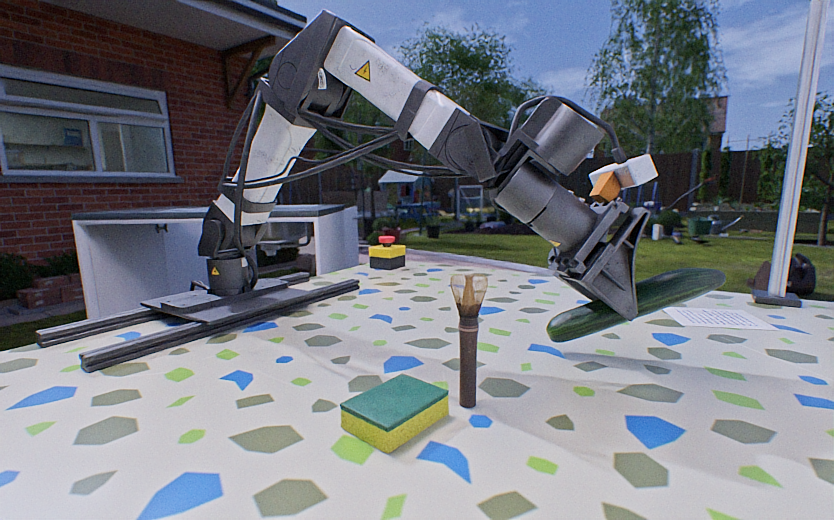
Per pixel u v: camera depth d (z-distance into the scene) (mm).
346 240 2324
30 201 4077
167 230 2315
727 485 288
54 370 491
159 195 5037
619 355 510
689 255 5586
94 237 1803
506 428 359
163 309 647
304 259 4804
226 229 645
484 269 1055
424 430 358
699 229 7665
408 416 339
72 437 356
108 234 1884
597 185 487
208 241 655
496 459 319
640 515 263
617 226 9628
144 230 2128
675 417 372
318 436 352
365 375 465
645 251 5991
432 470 307
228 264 676
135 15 4370
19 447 343
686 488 285
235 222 583
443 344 554
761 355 504
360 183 15767
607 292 464
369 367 486
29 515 270
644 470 304
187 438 352
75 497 285
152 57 4838
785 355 503
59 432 363
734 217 8410
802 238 7103
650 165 437
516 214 474
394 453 328
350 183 15335
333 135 549
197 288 2618
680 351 519
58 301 3476
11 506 278
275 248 1980
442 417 375
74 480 302
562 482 293
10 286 3616
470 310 376
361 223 11533
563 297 779
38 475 308
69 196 4324
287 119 559
